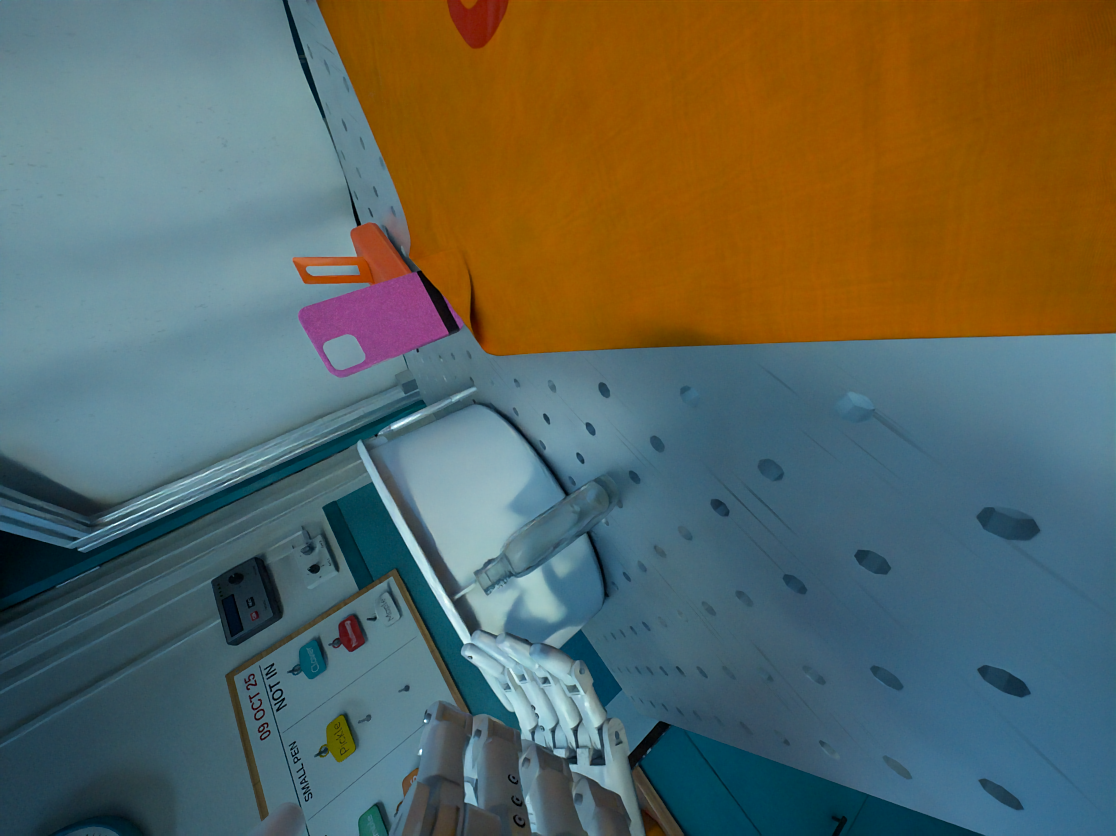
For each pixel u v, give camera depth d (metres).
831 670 0.207
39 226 0.411
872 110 0.095
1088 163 0.075
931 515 0.130
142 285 0.509
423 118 0.278
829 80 0.099
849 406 0.143
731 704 0.329
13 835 0.845
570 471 0.376
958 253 0.095
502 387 0.421
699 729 0.427
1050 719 0.130
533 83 0.179
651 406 0.225
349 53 0.329
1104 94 0.070
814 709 0.236
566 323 0.253
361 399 0.890
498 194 0.246
